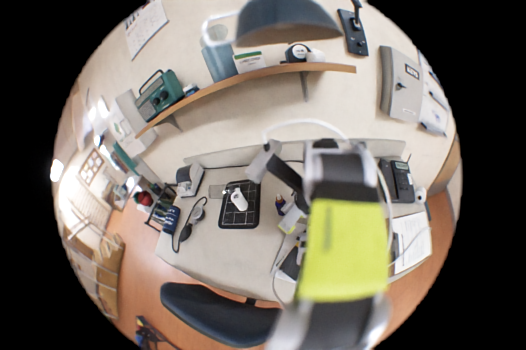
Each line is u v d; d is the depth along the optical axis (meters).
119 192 0.779
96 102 0.298
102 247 0.930
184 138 0.625
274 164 0.225
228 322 0.178
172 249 0.450
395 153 0.406
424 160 0.326
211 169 0.746
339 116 0.409
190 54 0.283
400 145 0.359
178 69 0.328
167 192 1.221
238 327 0.159
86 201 1.303
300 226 0.391
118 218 2.059
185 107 0.476
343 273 0.051
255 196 0.531
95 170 1.818
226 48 0.208
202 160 0.713
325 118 0.434
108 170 2.439
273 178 0.572
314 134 0.503
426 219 0.155
